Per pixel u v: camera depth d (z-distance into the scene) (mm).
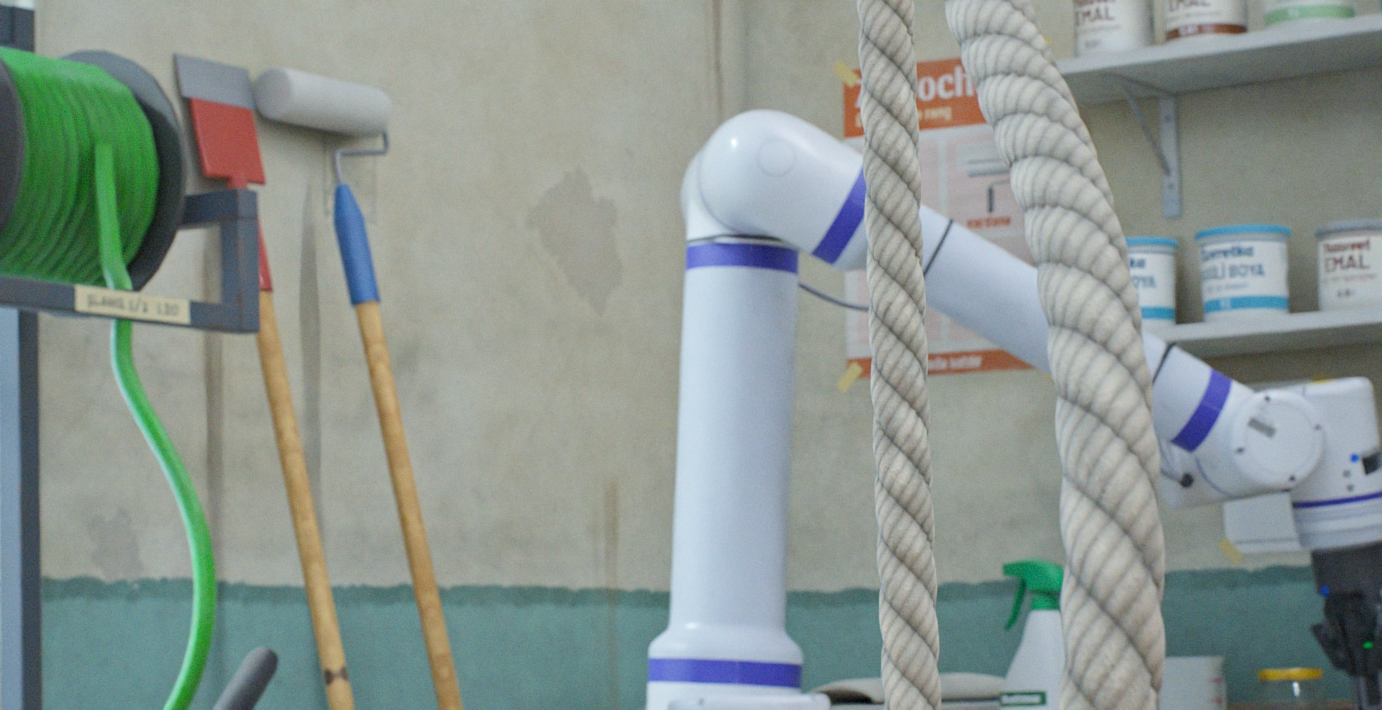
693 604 3438
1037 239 286
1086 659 261
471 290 4107
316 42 3894
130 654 3548
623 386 4368
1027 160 295
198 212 3234
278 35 3837
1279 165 4238
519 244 4199
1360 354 4162
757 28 4679
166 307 3107
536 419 4199
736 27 4676
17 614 3326
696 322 3480
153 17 3661
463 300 4092
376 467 3922
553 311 4249
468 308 4099
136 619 3560
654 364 4433
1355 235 4009
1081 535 265
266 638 3733
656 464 4417
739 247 3467
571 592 4232
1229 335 4023
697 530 3446
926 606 463
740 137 3356
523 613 4142
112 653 3525
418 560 3715
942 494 4468
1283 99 4242
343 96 3833
